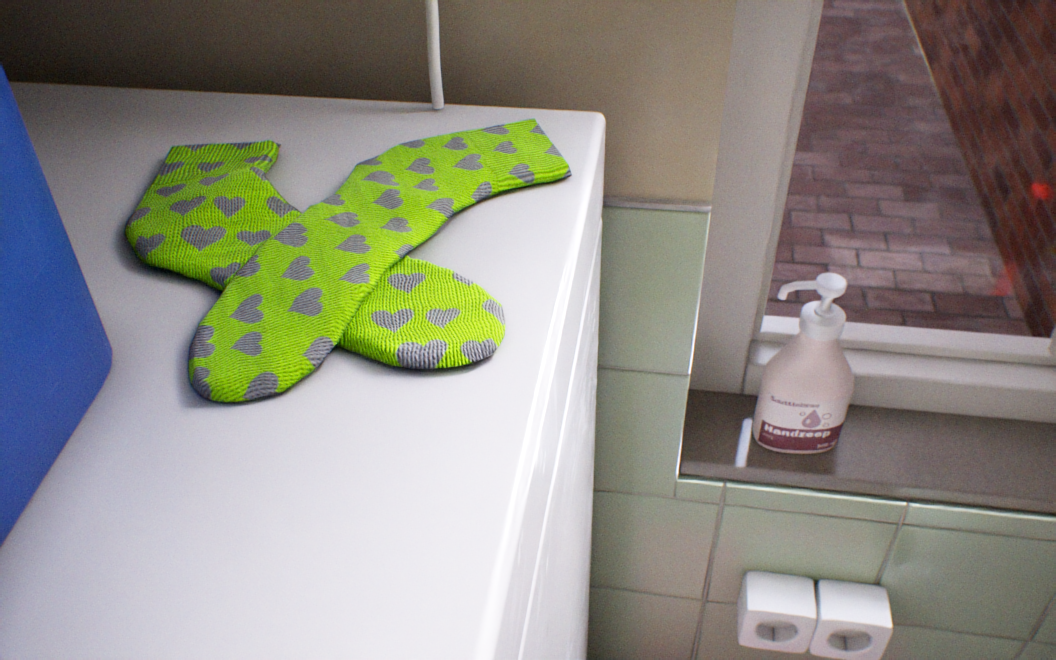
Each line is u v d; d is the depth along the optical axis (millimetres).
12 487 314
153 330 398
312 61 599
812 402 754
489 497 323
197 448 345
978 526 780
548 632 466
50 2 603
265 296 394
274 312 386
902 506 779
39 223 320
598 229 577
